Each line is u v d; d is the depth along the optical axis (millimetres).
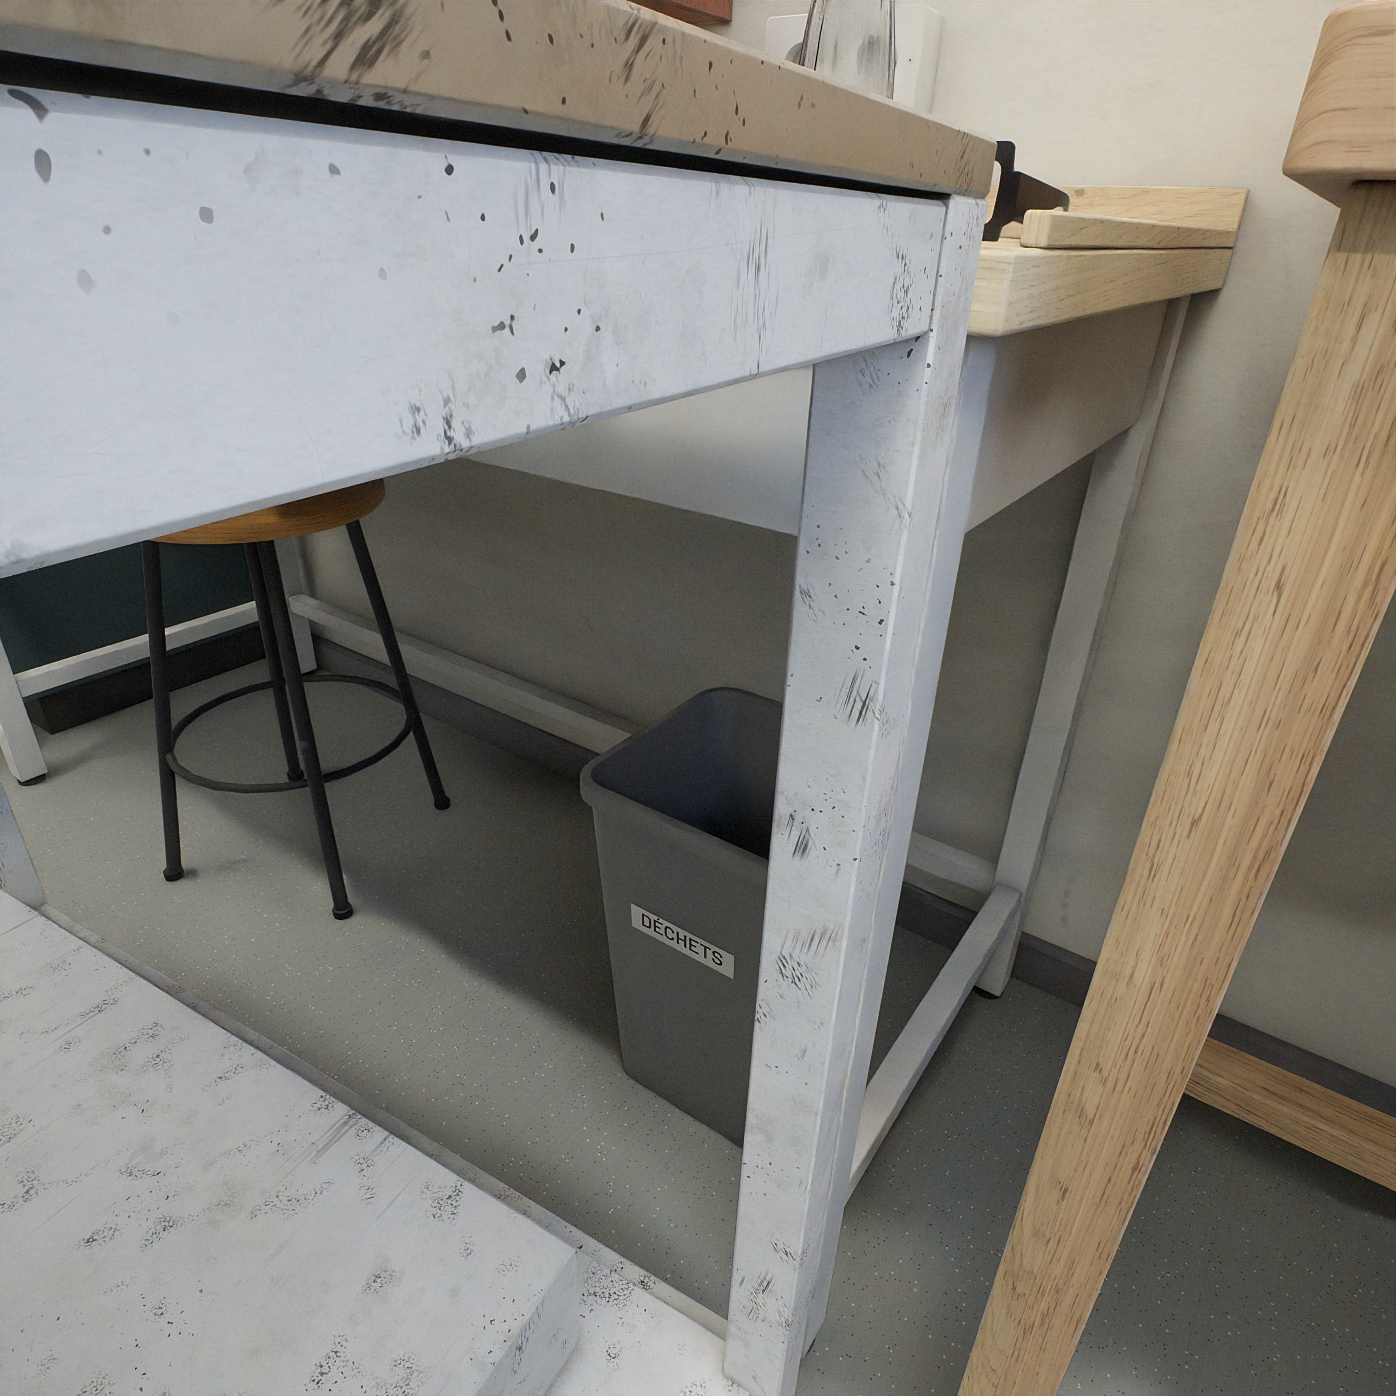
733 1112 939
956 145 241
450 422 111
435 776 1452
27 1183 565
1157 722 977
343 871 1337
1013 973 1193
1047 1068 1068
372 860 1362
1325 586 347
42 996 697
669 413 495
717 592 1253
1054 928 1144
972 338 392
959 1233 888
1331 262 312
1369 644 347
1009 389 486
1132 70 784
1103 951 461
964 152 248
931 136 223
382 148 93
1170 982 445
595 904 1293
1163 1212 915
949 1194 924
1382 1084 979
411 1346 492
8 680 1427
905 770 502
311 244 89
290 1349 489
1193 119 773
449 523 1523
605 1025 1101
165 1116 610
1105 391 676
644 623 1353
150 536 83
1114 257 468
